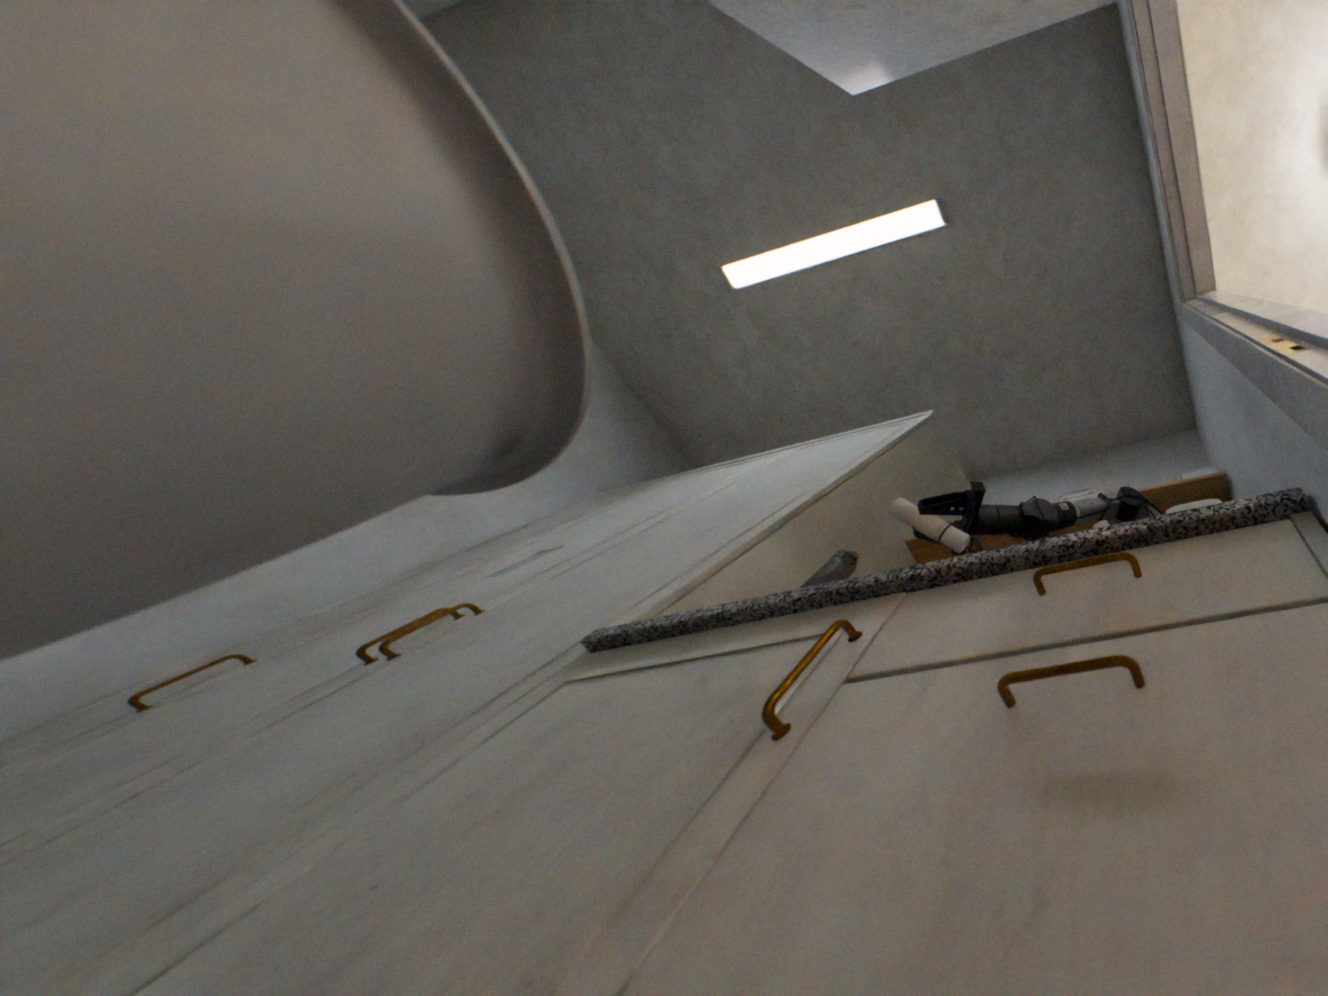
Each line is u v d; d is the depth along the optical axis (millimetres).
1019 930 254
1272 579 462
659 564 992
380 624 1106
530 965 301
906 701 434
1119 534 580
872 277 2152
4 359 156
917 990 241
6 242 153
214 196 189
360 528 1549
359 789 522
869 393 2422
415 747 567
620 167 1961
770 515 1114
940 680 449
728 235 2078
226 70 194
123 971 378
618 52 1782
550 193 2010
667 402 2463
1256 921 233
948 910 271
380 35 246
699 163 1949
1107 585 522
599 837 380
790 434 2541
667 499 1634
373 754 584
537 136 1913
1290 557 486
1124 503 978
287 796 547
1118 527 591
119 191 170
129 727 893
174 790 627
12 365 158
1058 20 1253
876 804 345
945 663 474
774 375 2383
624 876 343
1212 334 1027
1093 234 2053
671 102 1853
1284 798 280
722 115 1870
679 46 1770
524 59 1796
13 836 615
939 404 2445
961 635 505
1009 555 599
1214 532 575
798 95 1836
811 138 1902
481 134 270
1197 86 1804
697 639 646
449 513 1743
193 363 190
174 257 181
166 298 181
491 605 1024
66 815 639
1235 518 565
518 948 314
